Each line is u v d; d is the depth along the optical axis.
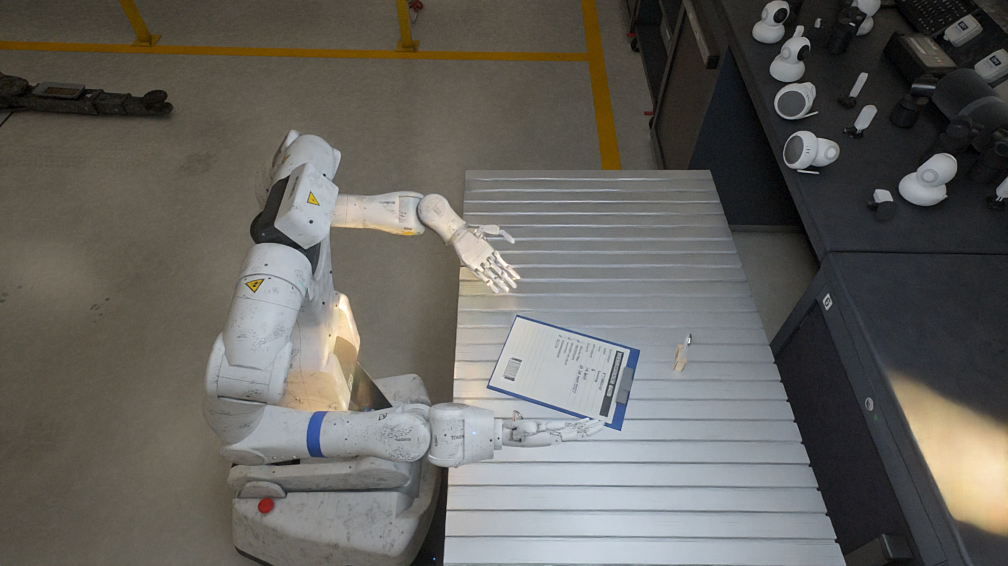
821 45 1.931
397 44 3.828
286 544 1.626
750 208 2.661
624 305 1.543
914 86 1.582
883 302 1.277
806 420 1.498
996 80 1.730
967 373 1.169
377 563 1.619
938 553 1.033
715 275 1.607
